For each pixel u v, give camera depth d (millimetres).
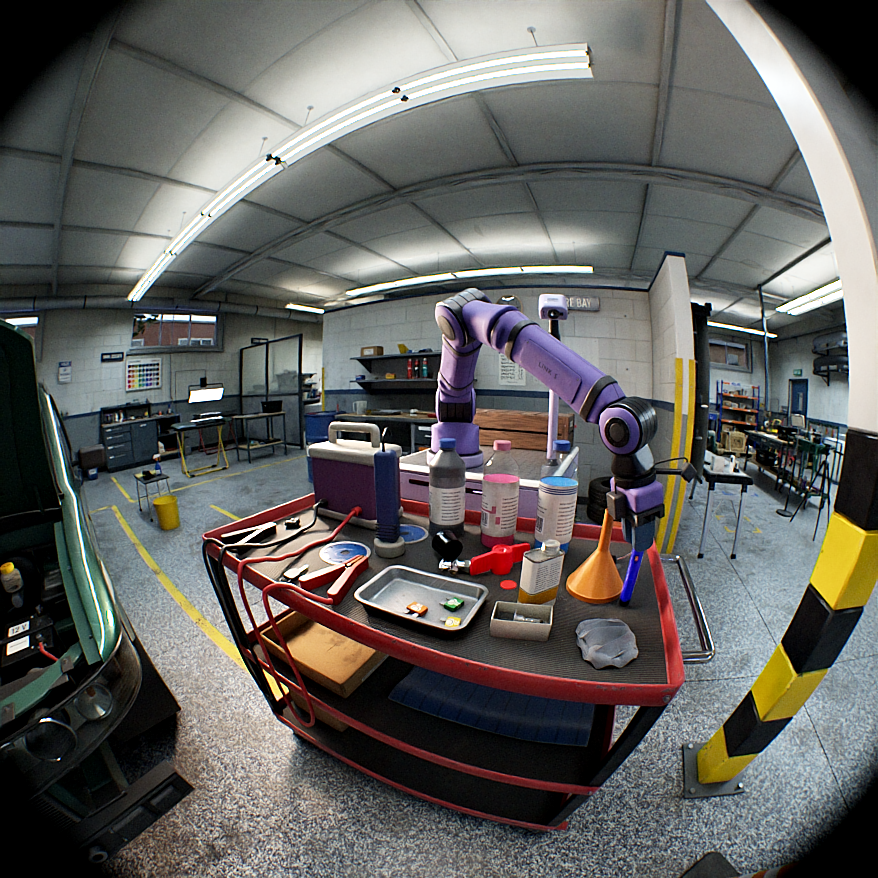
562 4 486
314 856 317
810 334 3933
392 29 801
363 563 643
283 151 1672
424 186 3041
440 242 5058
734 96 630
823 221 1062
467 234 4692
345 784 631
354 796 586
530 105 1593
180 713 701
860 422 268
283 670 665
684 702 807
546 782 343
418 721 558
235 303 6412
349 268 6191
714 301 5569
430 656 380
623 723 821
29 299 1780
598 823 409
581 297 3073
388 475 685
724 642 1057
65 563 403
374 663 710
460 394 986
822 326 3368
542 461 1198
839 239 213
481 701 613
